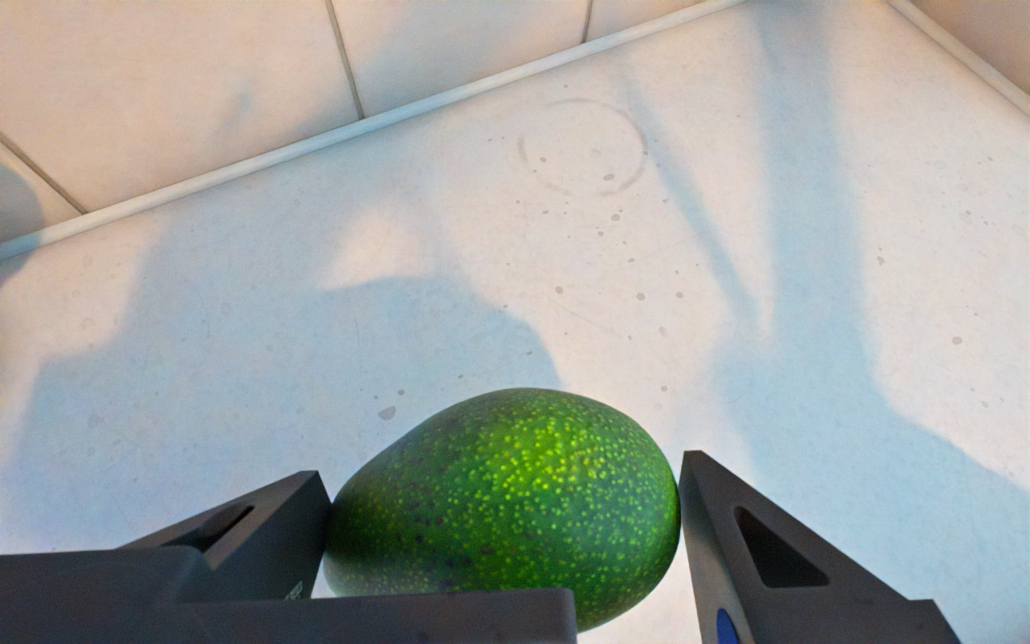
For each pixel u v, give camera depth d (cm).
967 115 34.1
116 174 27.1
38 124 23.5
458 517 10.4
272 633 6.9
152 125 26.0
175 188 29.3
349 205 29.5
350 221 29.1
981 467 24.4
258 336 26.0
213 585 8.4
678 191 30.7
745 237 29.5
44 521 22.1
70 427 23.8
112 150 26.0
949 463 24.4
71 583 7.7
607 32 35.3
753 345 26.6
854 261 29.0
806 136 32.9
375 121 31.9
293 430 24.1
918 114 34.0
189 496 22.7
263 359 25.5
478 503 10.3
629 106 33.5
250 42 25.0
